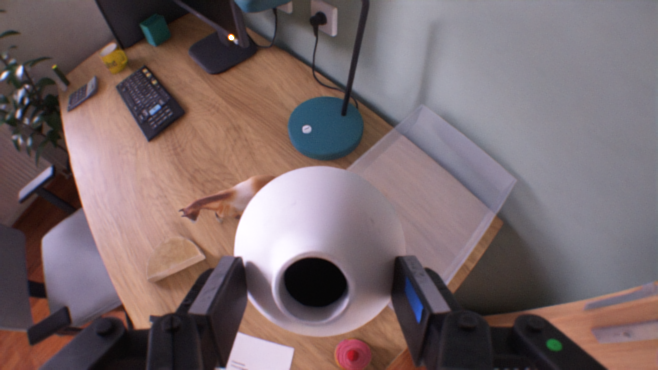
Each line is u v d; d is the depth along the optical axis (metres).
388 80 0.642
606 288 0.439
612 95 0.265
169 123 0.699
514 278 0.724
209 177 0.635
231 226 0.583
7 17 0.642
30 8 0.722
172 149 0.671
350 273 0.074
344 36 0.644
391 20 0.507
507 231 0.640
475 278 0.912
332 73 0.793
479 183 0.625
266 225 0.100
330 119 0.672
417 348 0.073
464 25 0.398
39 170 1.232
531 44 0.328
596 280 0.458
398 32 0.517
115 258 0.538
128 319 1.034
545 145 0.418
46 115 0.951
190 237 0.569
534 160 0.458
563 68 0.309
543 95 0.366
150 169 0.644
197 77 0.792
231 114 0.719
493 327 0.064
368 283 0.096
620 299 0.285
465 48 0.429
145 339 0.057
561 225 0.481
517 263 0.676
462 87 0.493
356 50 0.514
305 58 0.841
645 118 0.235
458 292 1.093
